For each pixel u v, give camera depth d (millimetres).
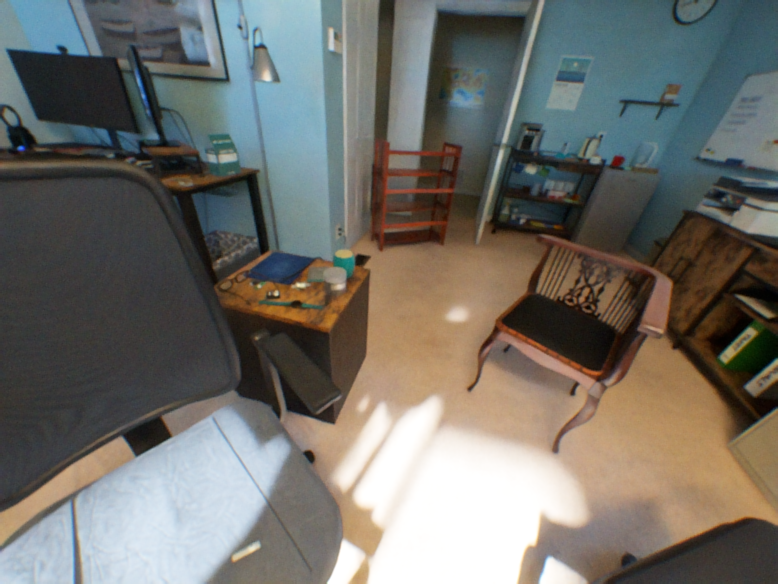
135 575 475
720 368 1536
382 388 1386
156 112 1377
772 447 1106
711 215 1757
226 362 634
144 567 483
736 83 2285
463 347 1679
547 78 2893
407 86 2921
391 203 2740
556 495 1049
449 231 3329
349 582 814
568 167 2861
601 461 1170
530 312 1216
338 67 1702
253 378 1116
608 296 2335
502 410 1337
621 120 2917
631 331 1017
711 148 2376
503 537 930
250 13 1498
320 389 538
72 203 433
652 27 2542
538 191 3167
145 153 1936
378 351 1595
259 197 1957
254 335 688
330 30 1514
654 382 1567
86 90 1698
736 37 2375
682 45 2553
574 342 1069
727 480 1146
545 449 1194
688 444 1267
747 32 2282
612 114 2910
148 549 503
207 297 564
